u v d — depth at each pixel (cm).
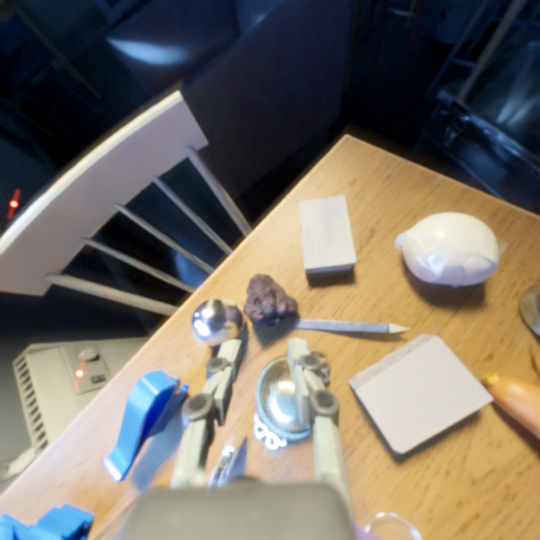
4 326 57.4
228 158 71.8
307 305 24.7
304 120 78.8
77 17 263.8
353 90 133.0
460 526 16.3
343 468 6.0
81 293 89.8
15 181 105.2
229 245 118.4
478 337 19.7
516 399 15.9
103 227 150.8
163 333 28.3
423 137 91.4
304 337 23.6
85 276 101.1
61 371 50.8
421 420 16.7
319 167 30.7
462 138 77.3
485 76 72.9
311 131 85.5
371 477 18.5
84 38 277.5
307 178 30.6
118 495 23.1
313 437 7.9
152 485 22.6
